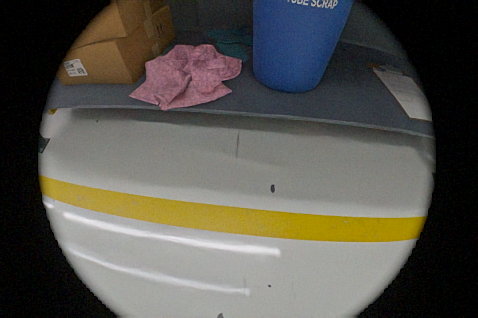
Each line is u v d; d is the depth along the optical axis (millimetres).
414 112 457
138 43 497
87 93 504
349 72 570
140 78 538
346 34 745
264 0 331
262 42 410
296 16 319
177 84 490
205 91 459
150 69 490
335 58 626
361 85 526
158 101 452
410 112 456
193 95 432
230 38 697
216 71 463
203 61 509
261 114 442
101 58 449
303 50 376
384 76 566
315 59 398
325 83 522
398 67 634
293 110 447
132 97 481
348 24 705
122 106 465
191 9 738
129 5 396
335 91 500
